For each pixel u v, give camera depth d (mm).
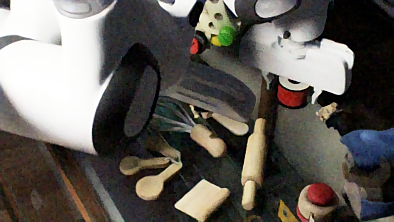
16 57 709
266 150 1194
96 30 661
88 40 664
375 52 3027
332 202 1101
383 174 1045
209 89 825
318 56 1220
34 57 706
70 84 673
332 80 1235
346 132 1249
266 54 1274
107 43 669
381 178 1052
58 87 680
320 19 1182
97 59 668
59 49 717
